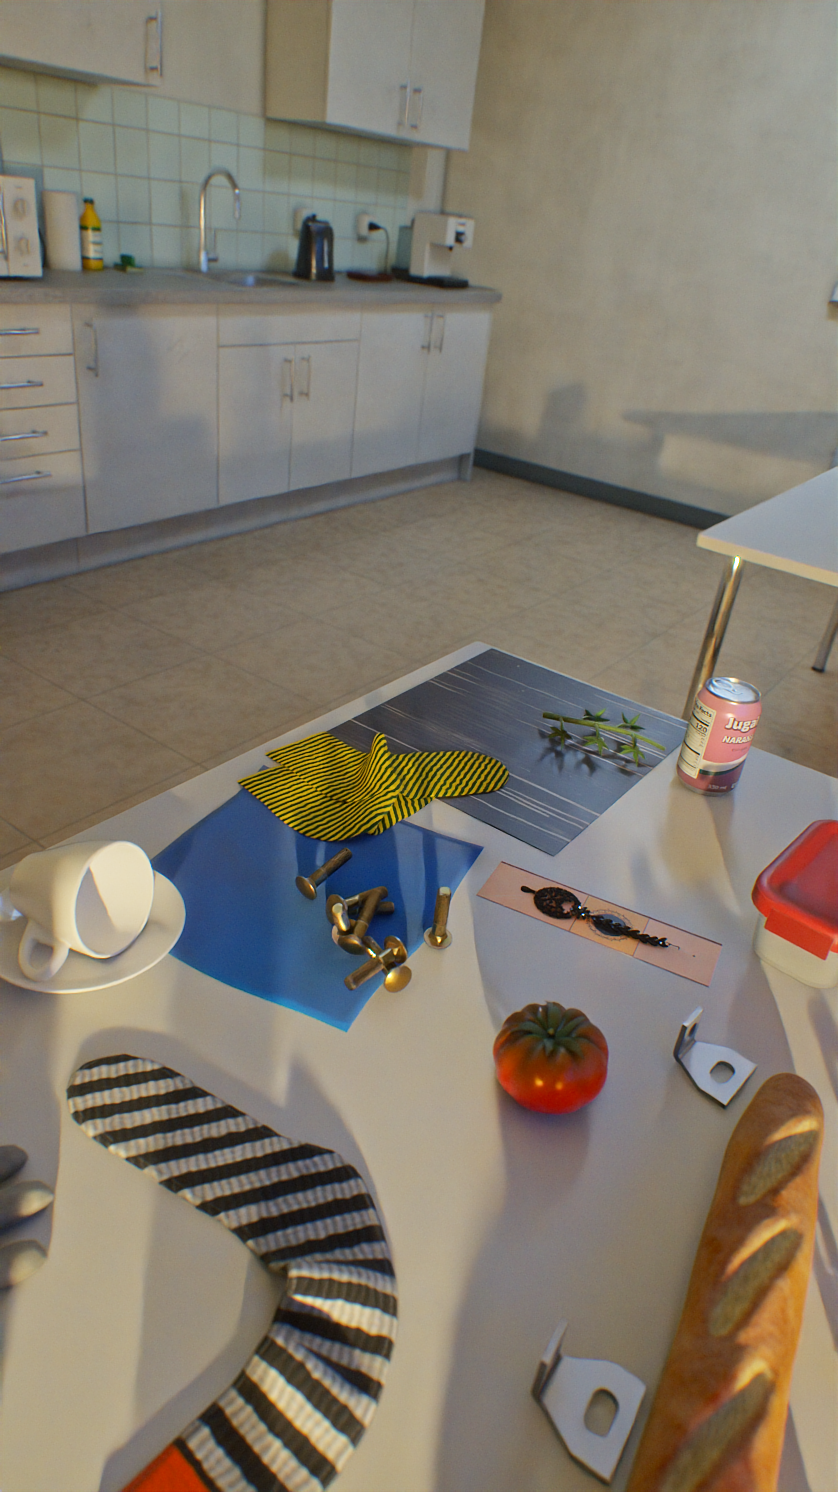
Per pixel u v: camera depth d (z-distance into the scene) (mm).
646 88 4092
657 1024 692
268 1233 517
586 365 4686
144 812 853
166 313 3092
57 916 641
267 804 879
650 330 4442
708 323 4278
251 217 3915
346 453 4087
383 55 3736
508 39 4362
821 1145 579
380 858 829
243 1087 605
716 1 3828
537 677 1192
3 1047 612
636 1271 526
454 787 939
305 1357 449
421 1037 657
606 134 4254
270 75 3706
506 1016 683
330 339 3746
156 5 2932
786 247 3987
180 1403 445
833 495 2287
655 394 4534
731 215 4069
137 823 837
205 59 3489
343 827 854
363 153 4276
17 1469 416
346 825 856
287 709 2576
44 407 2871
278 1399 440
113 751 2296
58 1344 462
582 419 4798
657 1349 491
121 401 3081
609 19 4083
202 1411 443
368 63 3690
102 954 664
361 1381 456
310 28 3534
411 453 4467
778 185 3925
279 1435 433
